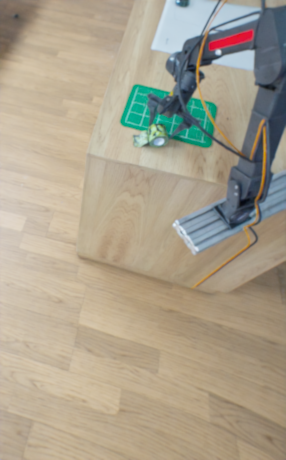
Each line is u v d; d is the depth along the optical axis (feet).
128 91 3.587
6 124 7.204
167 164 3.024
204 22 4.460
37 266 5.396
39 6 10.077
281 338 5.020
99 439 4.217
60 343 4.772
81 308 5.060
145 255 4.717
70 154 6.820
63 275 5.334
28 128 7.176
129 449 4.194
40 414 4.310
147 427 4.311
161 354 4.772
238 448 4.319
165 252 4.452
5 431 4.213
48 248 5.585
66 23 9.640
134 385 4.540
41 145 6.916
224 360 4.789
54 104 7.664
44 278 5.290
